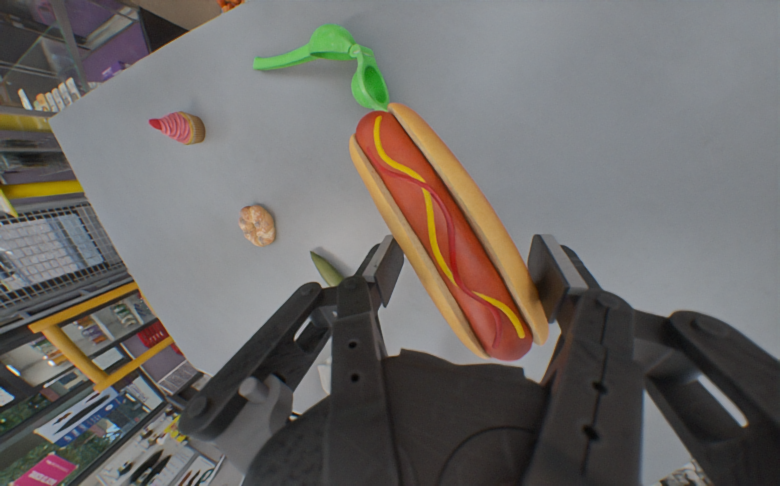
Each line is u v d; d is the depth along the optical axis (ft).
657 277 0.796
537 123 0.732
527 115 0.732
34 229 5.414
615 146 0.681
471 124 0.803
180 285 2.111
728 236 0.662
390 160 0.294
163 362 9.267
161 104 1.213
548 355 1.116
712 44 0.501
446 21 0.683
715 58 0.510
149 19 2.575
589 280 0.204
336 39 0.658
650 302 0.842
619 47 0.573
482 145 0.822
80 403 6.641
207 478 7.095
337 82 0.879
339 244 1.222
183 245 1.766
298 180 1.136
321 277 1.248
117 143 1.516
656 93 0.587
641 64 0.571
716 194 0.631
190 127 1.093
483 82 0.732
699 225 0.681
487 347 0.285
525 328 0.272
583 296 0.174
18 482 5.217
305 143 1.039
